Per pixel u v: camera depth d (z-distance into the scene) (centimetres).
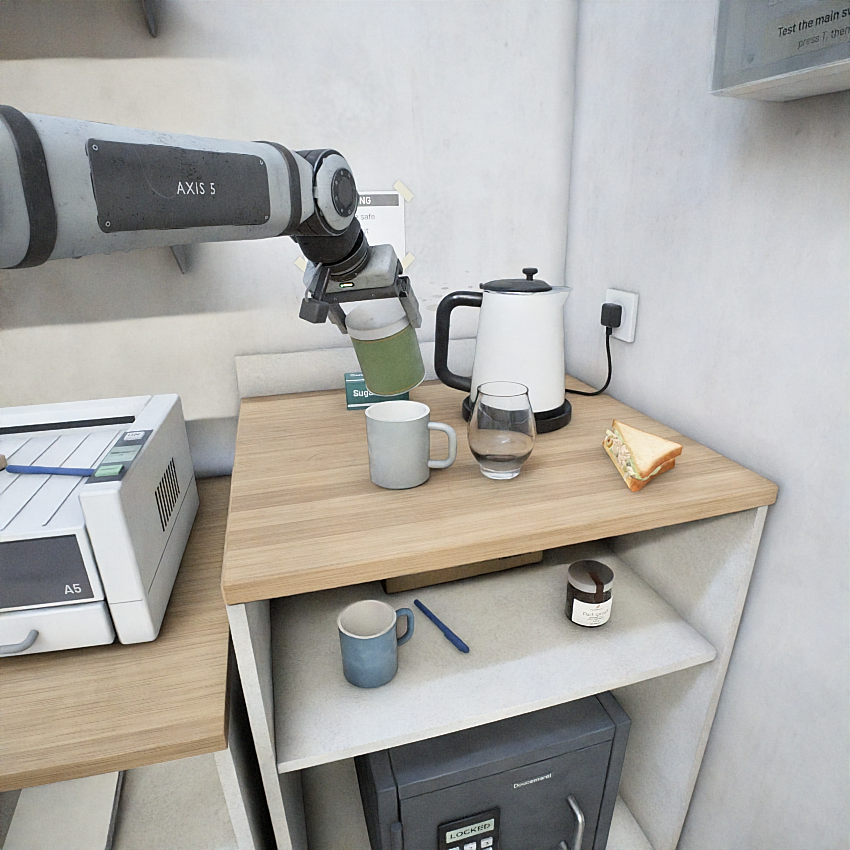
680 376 85.8
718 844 86.4
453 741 79.9
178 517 82.0
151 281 95.6
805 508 66.2
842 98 55.2
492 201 107.1
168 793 81.3
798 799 70.2
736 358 74.4
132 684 60.0
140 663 63.1
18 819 74.2
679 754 90.6
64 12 79.0
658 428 87.1
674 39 77.2
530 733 80.9
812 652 66.9
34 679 60.3
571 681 75.4
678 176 80.6
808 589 66.8
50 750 51.8
